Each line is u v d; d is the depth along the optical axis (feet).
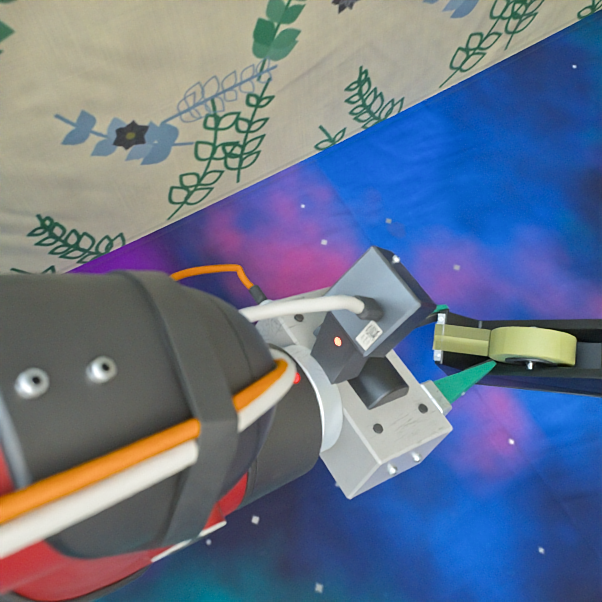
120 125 1.989
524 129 2.553
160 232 2.442
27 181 1.991
